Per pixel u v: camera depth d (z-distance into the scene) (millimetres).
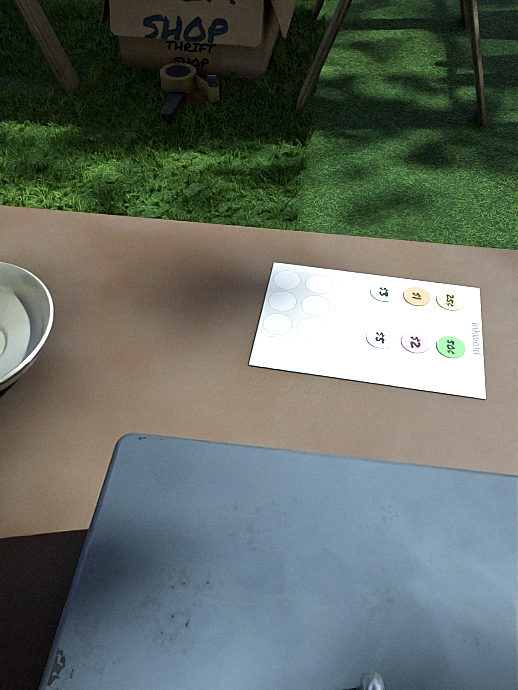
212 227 528
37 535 357
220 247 512
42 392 419
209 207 1676
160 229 525
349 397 419
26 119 1941
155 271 494
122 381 426
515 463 389
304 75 2098
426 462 389
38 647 320
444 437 400
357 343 447
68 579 341
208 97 2020
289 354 440
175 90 1993
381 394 421
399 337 451
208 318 463
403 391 423
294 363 435
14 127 1923
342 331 454
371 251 510
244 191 1719
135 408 412
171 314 465
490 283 488
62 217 534
